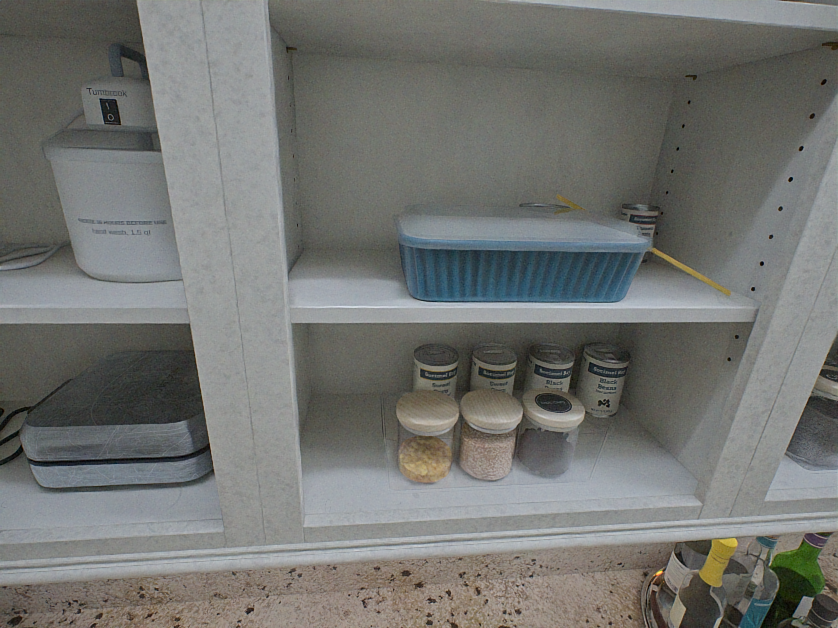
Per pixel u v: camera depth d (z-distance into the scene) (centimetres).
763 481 56.0
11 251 58.3
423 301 46.0
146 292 45.1
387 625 89.4
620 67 57.9
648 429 71.5
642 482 59.8
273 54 47.0
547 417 55.7
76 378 60.6
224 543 50.2
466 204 68.3
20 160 59.5
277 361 42.4
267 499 48.5
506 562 98.3
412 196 66.9
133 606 91.0
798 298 46.2
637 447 67.1
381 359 76.8
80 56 55.9
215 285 39.0
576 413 56.8
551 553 98.8
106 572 48.3
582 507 55.1
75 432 50.7
